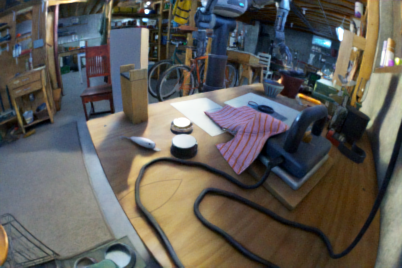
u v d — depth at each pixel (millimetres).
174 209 190
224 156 289
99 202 1003
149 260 730
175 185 225
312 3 2042
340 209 187
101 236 778
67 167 1199
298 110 558
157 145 299
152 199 198
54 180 1028
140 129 339
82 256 611
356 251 114
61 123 1817
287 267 124
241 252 146
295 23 4289
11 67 1107
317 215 184
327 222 170
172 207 192
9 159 973
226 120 402
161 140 314
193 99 518
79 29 4593
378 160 284
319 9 2223
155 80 3886
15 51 1025
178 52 2531
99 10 4210
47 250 515
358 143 390
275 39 699
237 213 193
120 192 198
